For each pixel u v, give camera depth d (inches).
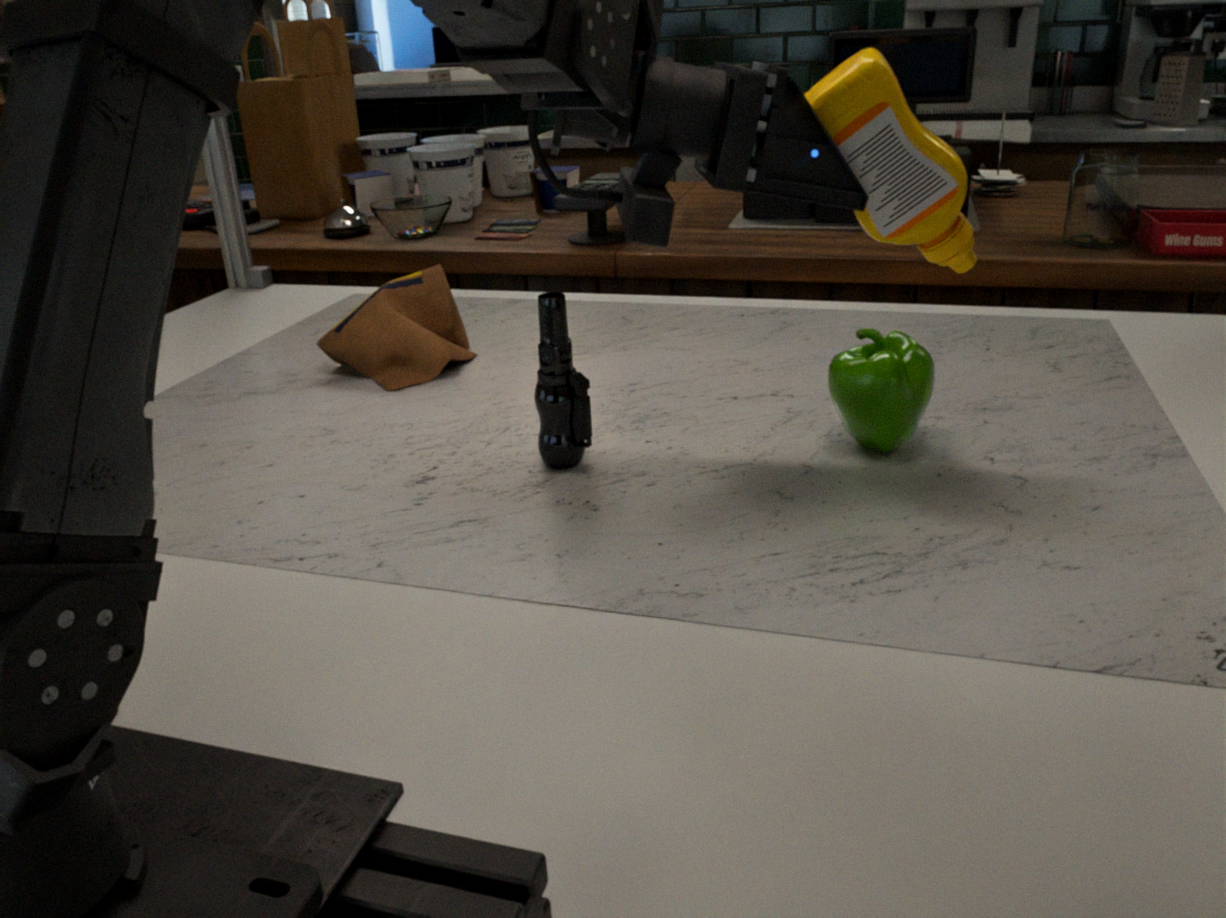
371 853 14.75
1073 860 15.77
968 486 28.22
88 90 10.88
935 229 25.25
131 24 11.32
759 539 25.97
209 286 70.29
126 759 16.45
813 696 19.95
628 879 15.90
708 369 38.67
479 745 19.07
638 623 22.69
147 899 13.22
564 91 22.65
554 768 18.38
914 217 25.17
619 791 17.75
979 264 53.04
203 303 52.66
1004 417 32.78
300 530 27.70
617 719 19.59
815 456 30.64
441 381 38.88
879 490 28.26
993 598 22.84
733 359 39.64
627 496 28.70
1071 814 16.67
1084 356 38.00
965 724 18.93
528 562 25.44
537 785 17.99
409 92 147.29
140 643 12.45
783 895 15.45
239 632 23.11
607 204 58.03
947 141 63.48
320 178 74.84
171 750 16.61
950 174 24.46
